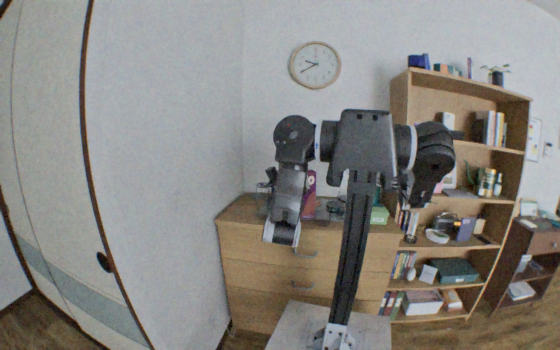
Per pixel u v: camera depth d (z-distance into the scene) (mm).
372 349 616
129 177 489
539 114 845
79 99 380
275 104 1208
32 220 661
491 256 961
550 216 867
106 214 460
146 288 542
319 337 675
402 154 393
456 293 1170
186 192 766
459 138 886
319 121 457
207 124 878
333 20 1011
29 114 481
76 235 562
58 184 517
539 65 742
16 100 489
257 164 1325
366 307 944
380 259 862
